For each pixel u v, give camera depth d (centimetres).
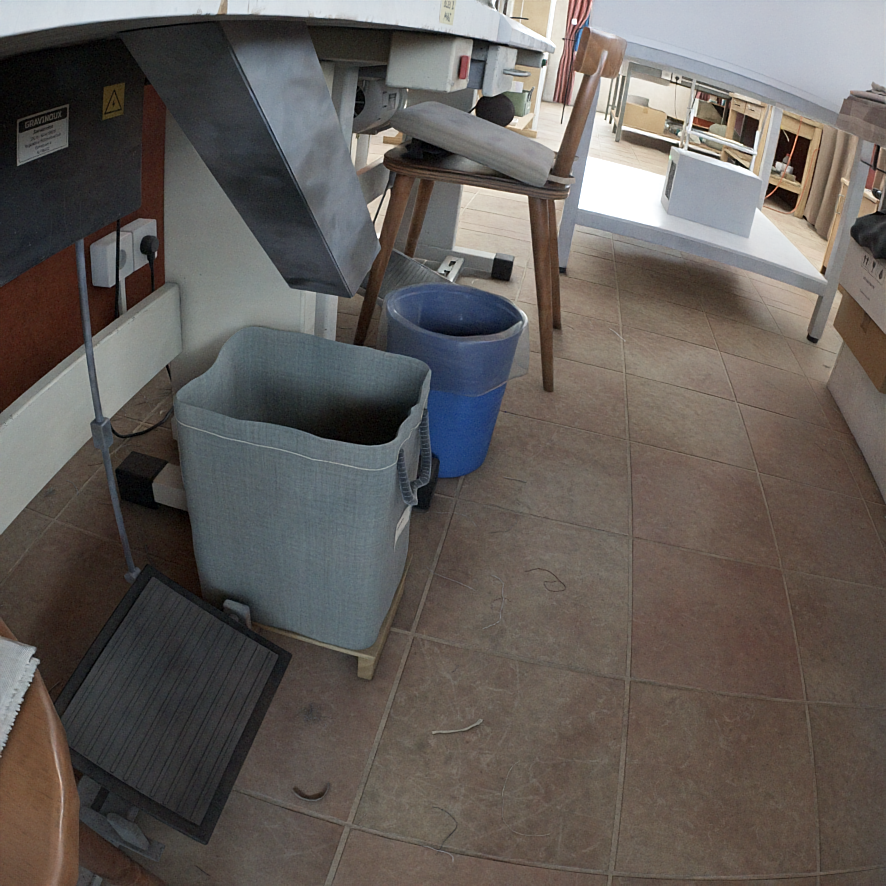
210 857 58.8
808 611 99.7
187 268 77.8
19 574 86.1
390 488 66.0
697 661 90.0
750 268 197.5
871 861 58.6
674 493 123.3
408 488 69.7
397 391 79.1
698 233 203.0
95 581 88.4
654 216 210.6
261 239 46.0
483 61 77.6
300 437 62.4
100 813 55.5
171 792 54.7
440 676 84.8
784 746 77.0
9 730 23.4
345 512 66.6
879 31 134.3
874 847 60.5
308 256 47.7
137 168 51.6
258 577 76.0
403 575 90.0
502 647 89.9
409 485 69.8
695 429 143.8
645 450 134.1
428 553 103.4
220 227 73.8
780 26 147.0
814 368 186.1
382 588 75.5
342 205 45.9
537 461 126.4
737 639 93.9
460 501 114.4
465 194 286.9
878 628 96.6
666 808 69.6
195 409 63.8
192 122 30.9
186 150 68.9
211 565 76.4
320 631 78.3
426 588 97.6
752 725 80.3
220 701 65.2
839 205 270.9
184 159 69.6
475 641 90.3
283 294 77.2
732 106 483.2
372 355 77.2
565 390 149.9
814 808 67.8
